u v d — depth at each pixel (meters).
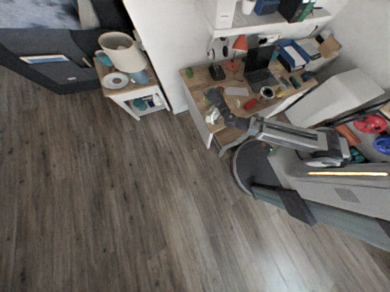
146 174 1.303
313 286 1.235
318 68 1.671
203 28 0.892
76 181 1.180
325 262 1.332
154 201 1.226
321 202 0.511
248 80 1.178
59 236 1.036
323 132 0.618
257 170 1.320
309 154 0.655
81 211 1.109
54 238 1.029
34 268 0.964
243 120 0.618
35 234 1.022
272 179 1.315
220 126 0.923
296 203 0.617
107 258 1.033
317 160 0.605
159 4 0.677
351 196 0.399
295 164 0.689
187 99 1.386
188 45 0.942
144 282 1.022
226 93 1.069
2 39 0.964
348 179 0.391
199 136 1.592
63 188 1.147
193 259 1.123
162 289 1.026
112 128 1.421
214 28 0.670
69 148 1.272
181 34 0.852
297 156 0.713
